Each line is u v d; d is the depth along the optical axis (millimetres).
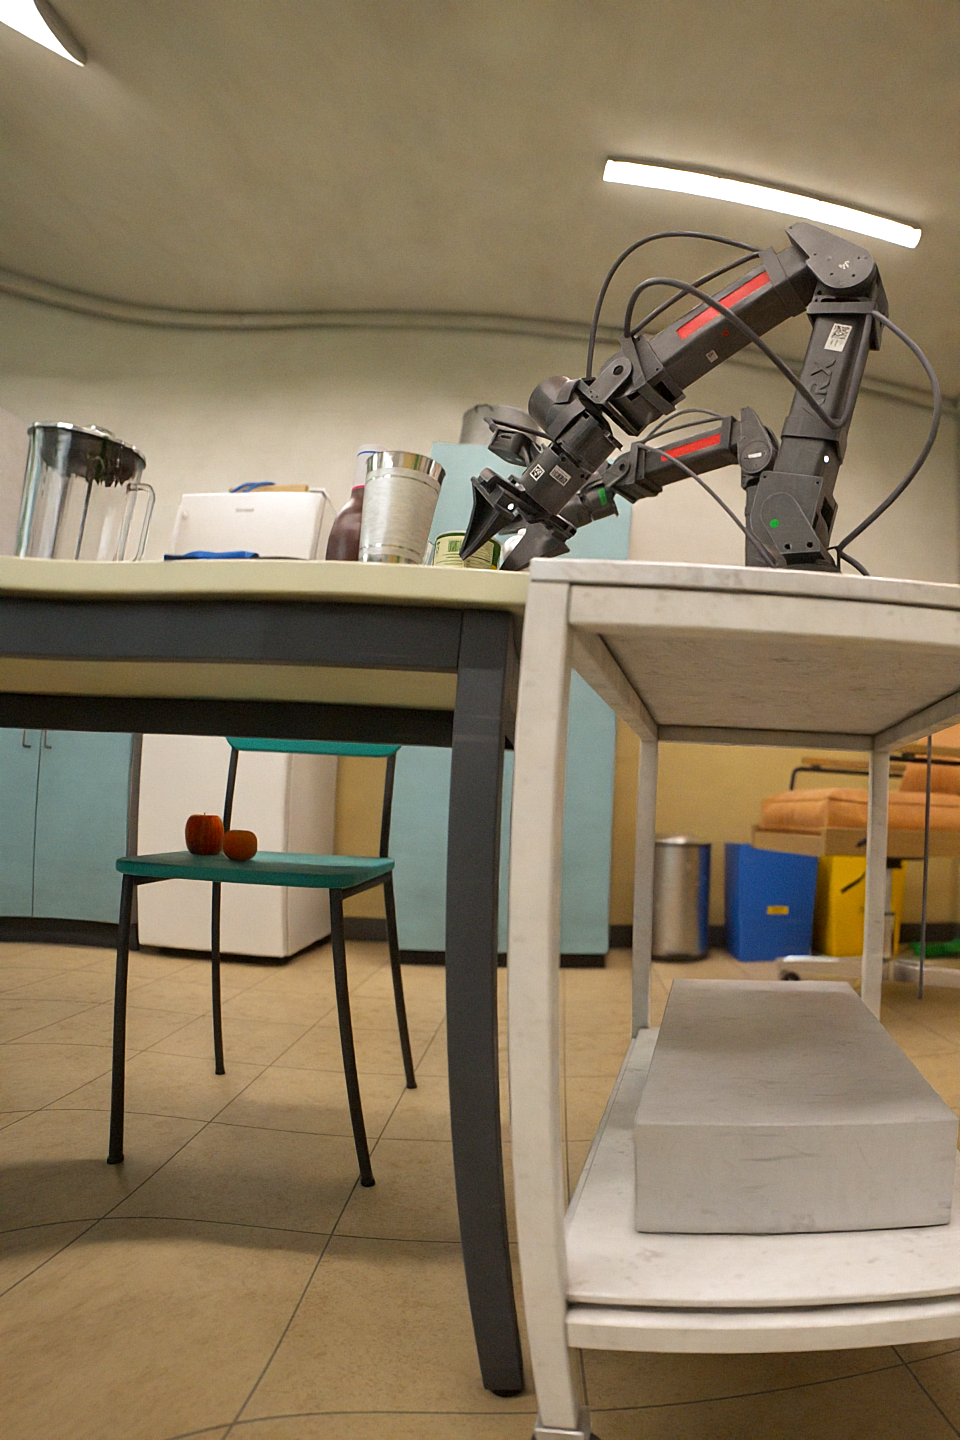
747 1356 659
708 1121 562
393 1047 1534
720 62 1596
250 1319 554
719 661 691
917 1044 1854
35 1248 599
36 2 1472
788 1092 637
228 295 2331
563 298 2803
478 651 565
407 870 2372
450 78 1568
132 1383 467
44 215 1958
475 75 1567
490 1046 559
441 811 2416
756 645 623
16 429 2071
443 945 2404
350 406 2709
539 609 454
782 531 619
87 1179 716
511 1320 549
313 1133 1030
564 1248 461
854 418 3484
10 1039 1093
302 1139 998
